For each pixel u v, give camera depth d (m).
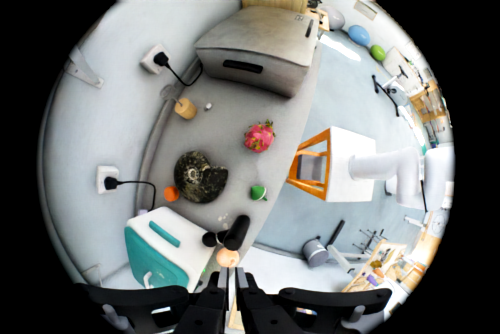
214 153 0.388
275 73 0.269
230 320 0.261
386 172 0.200
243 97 0.384
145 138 0.365
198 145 0.394
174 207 0.400
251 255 0.987
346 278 0.669
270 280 0.692
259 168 0.375
